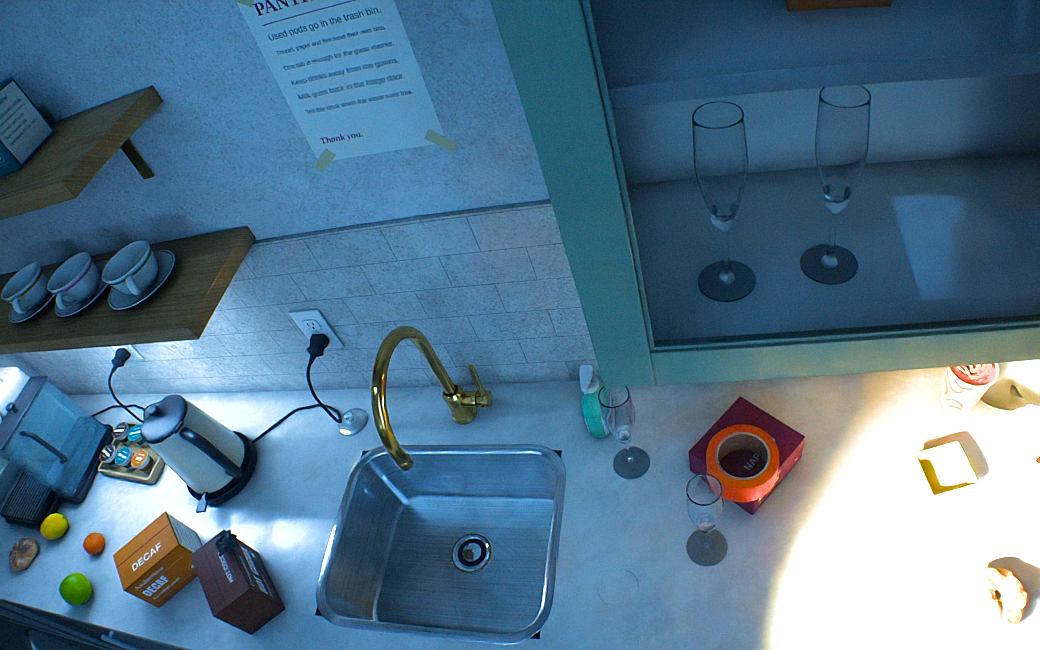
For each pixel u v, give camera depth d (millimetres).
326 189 963
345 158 911
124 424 1442
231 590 994
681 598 929
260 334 1276
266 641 1037
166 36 769
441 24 732
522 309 1110
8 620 2182
